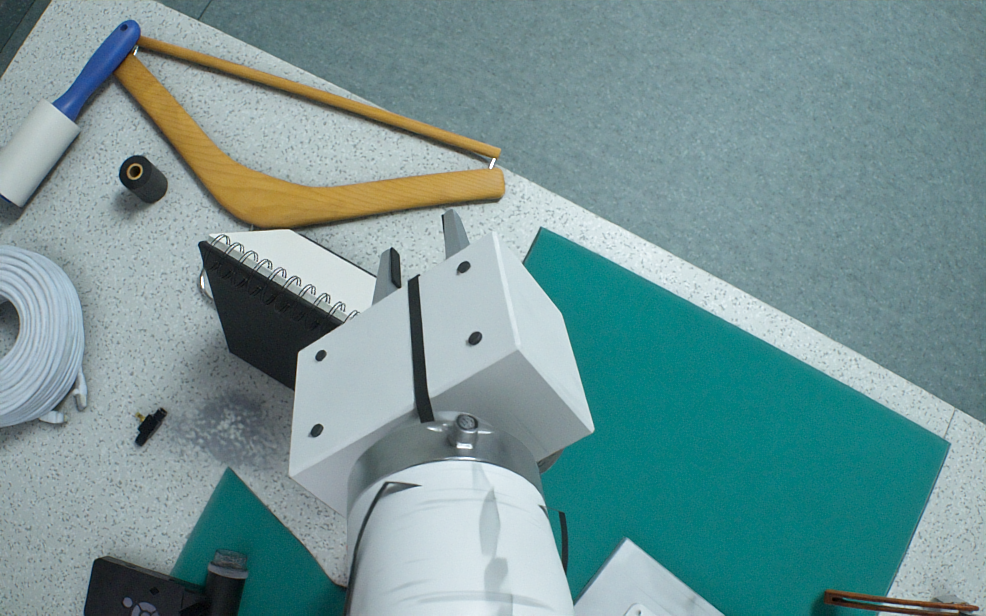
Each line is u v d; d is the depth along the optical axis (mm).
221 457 760
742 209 1737
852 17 1819
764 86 1786
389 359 357
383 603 256
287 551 744
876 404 765
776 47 1803
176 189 805
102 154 812
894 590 737
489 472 295
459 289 360
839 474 755
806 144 1763
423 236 796
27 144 761
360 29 1808
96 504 752
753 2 1823
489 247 367
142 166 762
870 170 1753
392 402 336
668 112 1774
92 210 802
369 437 336
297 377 391
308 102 821
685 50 1800
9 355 725
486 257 364
